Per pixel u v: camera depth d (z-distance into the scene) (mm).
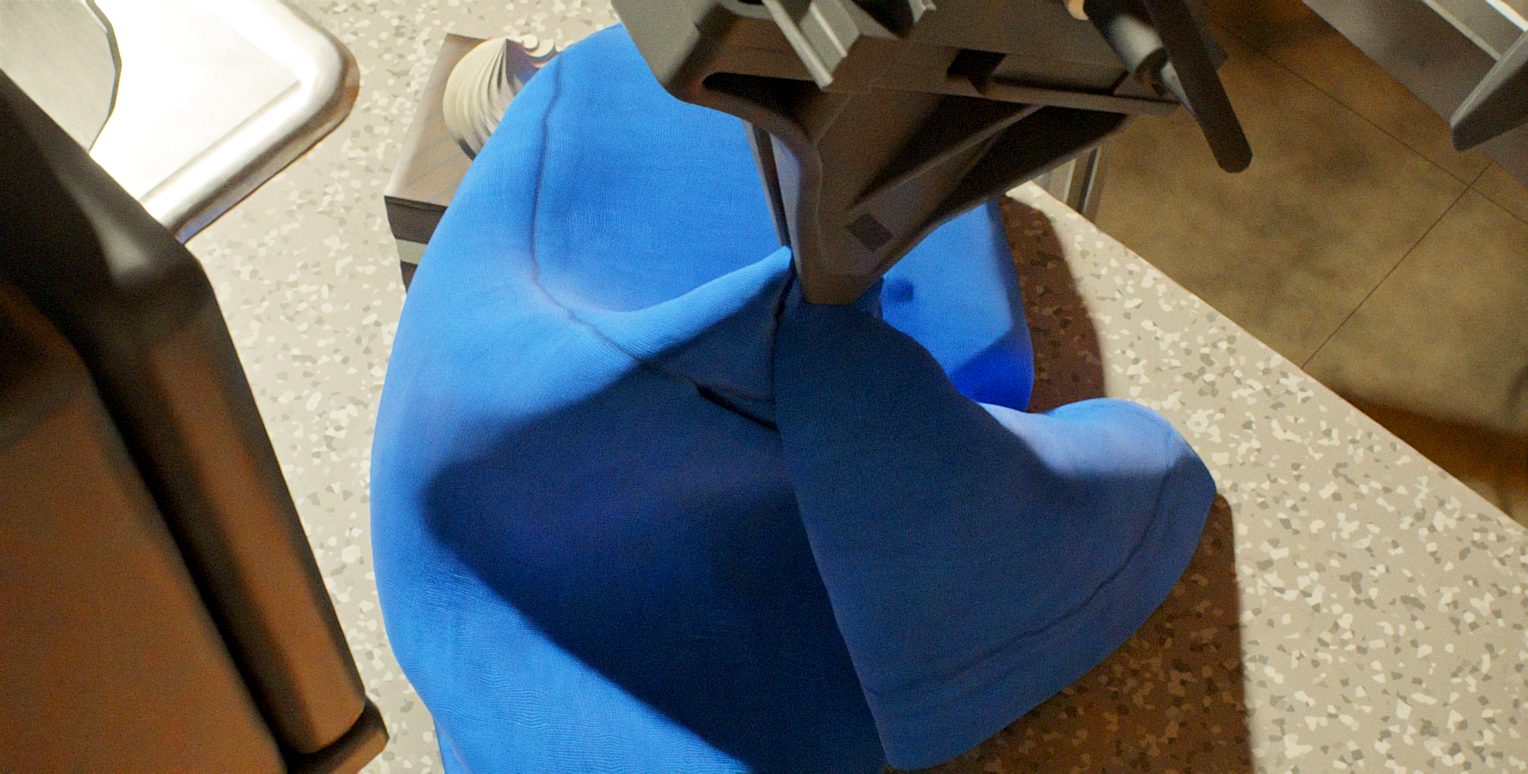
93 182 132
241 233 517
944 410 394
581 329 395
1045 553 413
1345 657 454
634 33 289
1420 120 1696
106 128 533
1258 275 1614
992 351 458
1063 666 433
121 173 525
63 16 577
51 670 143
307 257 513
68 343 127
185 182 521
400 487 423
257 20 550
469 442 408
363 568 467
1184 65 260
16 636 138
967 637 415
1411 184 1661
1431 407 1549
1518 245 1628
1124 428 455
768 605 440
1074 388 491
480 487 414
